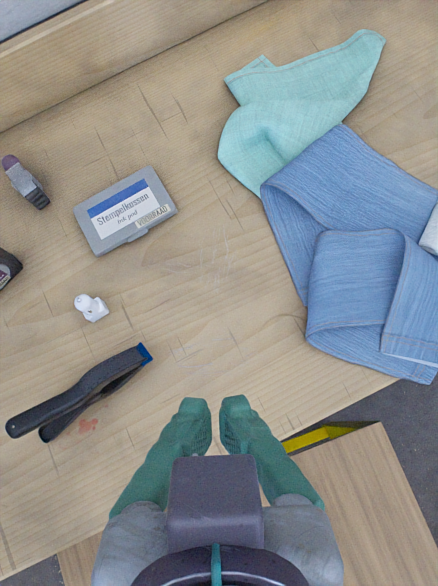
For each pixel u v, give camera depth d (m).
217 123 0.683
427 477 1.353
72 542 0.563
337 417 1.422
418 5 0.696
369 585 0.669
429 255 0.576
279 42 0.706
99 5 0.610
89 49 0.660
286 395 0.578
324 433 1.286
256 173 0.651
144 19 0.657
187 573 0.144
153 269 0.638
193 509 0.154
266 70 0.680
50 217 0.675
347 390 0.571
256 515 0.151
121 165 0.683
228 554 0.149
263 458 0.239
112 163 0.685
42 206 0.671
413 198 0.618
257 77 0.667
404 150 0.640
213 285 0.623
